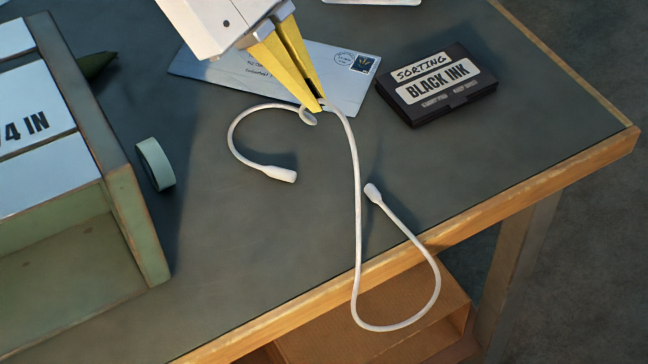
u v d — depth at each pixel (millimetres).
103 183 638
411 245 765
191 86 908
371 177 818
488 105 877
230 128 859
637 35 2104
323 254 760
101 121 633
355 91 890
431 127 859
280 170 812
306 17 979
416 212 788
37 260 757
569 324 1580
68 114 639
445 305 1196
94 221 784
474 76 883
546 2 2198
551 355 1539
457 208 790
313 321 1185
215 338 709
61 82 662
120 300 728
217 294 735
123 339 709
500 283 1132
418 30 958
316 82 729
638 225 1724
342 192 807
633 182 1798
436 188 807
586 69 2029
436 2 990
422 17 973
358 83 898
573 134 848
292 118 873
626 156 1846
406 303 1200
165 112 883
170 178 786
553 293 1624
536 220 987
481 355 1317
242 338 710
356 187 725
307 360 1146
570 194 1781
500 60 922
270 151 844
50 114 640
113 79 918
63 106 645
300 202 800
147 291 739
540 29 2129
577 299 1614
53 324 714
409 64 898
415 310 1192
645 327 1572
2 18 991
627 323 1578
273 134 859
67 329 717
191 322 718
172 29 971
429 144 844
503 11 977
